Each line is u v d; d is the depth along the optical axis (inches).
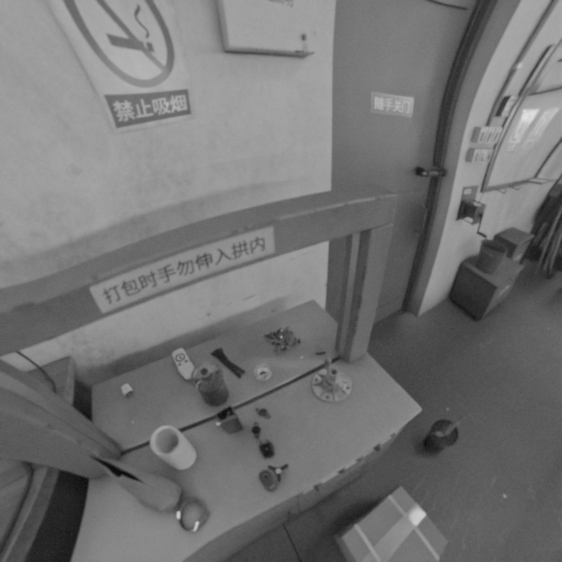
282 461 24.41
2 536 17.19
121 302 14.37
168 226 29.78
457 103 44.51
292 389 31.22
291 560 35.79
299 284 46.51
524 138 59.61
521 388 57.77
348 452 24.86
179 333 39.23
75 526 24.27
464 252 76.43
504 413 53.15
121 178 23.64
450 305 85.17
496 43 37.70
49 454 17.23
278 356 35.12
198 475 22.91
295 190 35.87
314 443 25.88
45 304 11.70
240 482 22.59
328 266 55.88
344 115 37.71
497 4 37.06
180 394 30.53
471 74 40.97
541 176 81.52
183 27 19.05
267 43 21.10
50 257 23.48
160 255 14.31
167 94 21.06
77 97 18.30
